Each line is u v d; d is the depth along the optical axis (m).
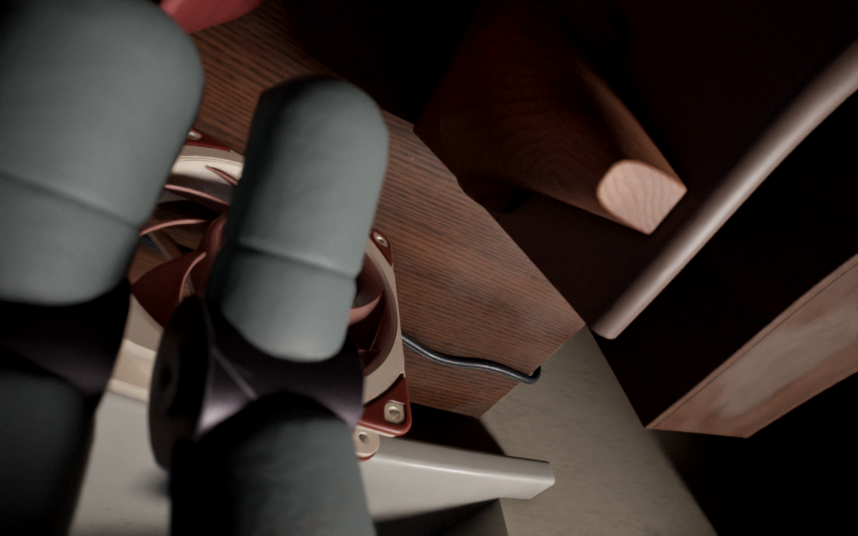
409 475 0.281
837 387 1.637
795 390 0.333
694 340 0.302
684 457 0.593
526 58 0.089
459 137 0.110
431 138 0.163
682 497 0.501
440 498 0.318
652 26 0.087
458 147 0.113
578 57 0.087
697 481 0.558
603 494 0.416
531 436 0.427
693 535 0.449
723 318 0.285
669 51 0.083
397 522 0.344
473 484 0.309
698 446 0.656
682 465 0.570
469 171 0.123
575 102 0.078
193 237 0.206
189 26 0.089
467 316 0.271
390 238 0.225
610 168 0.068
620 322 0.091
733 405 0.328
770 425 0.901
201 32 0.148
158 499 0.265
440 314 0.267
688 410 0.315
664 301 0.339
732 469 0.667
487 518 0.338
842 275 0.232
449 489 0.308
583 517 0.372
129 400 0.197
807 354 0.292
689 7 0.080
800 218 0.251
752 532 0.537
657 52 0.085
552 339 0.300
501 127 0.093
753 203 0.284
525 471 0.327
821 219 0.240
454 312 0.267
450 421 0.378
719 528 0.494
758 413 0.351
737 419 0.351
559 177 0.080
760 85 0.067
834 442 1.134
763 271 0.266
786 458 0.913
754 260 0.274
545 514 0.350
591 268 0.095
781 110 0.065
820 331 0.272
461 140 0.110
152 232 0.142
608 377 0.653
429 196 0.212
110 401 0.192
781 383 0.318
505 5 0.133
